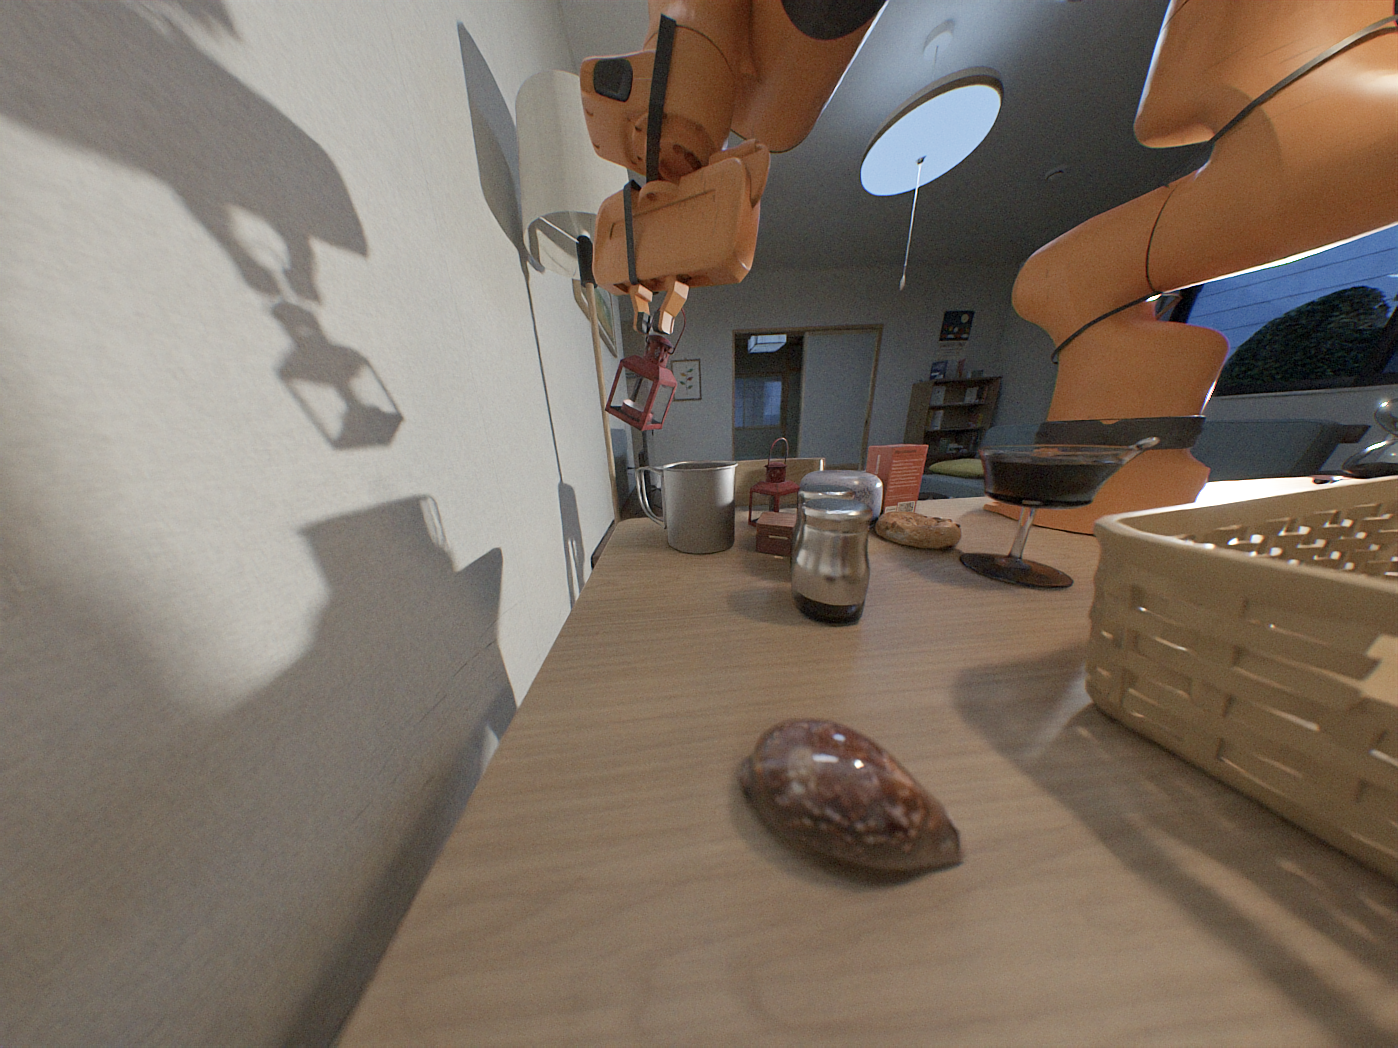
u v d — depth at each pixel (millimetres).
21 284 141
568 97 511
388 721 303
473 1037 74
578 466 994
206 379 196
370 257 314
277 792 218
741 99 262
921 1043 71
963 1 1148
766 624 225
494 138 584
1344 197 226
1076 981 78
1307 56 231
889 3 1142
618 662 195
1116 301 330
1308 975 77
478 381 485
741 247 237
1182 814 108
